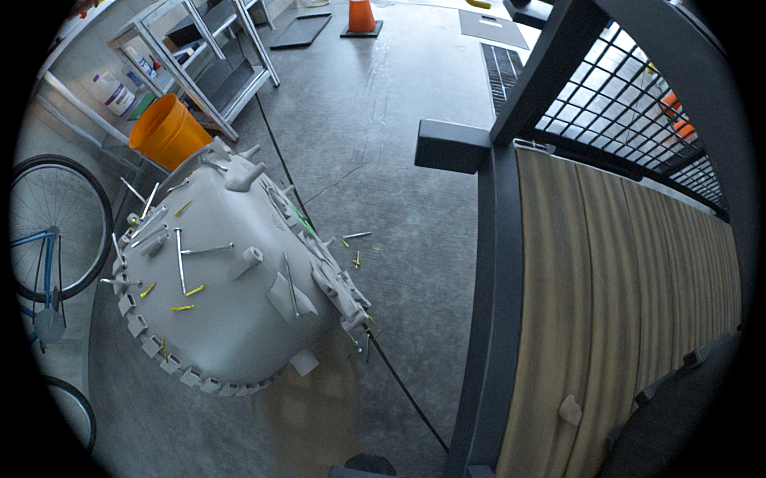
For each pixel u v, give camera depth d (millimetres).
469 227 792
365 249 774
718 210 292
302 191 858
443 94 1031
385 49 1192
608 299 262
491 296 287
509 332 261
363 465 369
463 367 629
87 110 387
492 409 226
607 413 194
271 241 302
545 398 222
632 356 222
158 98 702
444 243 774
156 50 414
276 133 973
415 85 1057
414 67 1116
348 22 1326
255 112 1040
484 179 388
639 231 297
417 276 738
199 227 263
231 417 557
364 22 1194
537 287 279
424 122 381
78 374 440
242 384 319
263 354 316
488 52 1189
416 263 753
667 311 236
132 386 546
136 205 883
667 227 294
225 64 859
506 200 327
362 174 876
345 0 1569
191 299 246
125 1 463
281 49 1270
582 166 347
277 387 611
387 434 557
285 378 622
